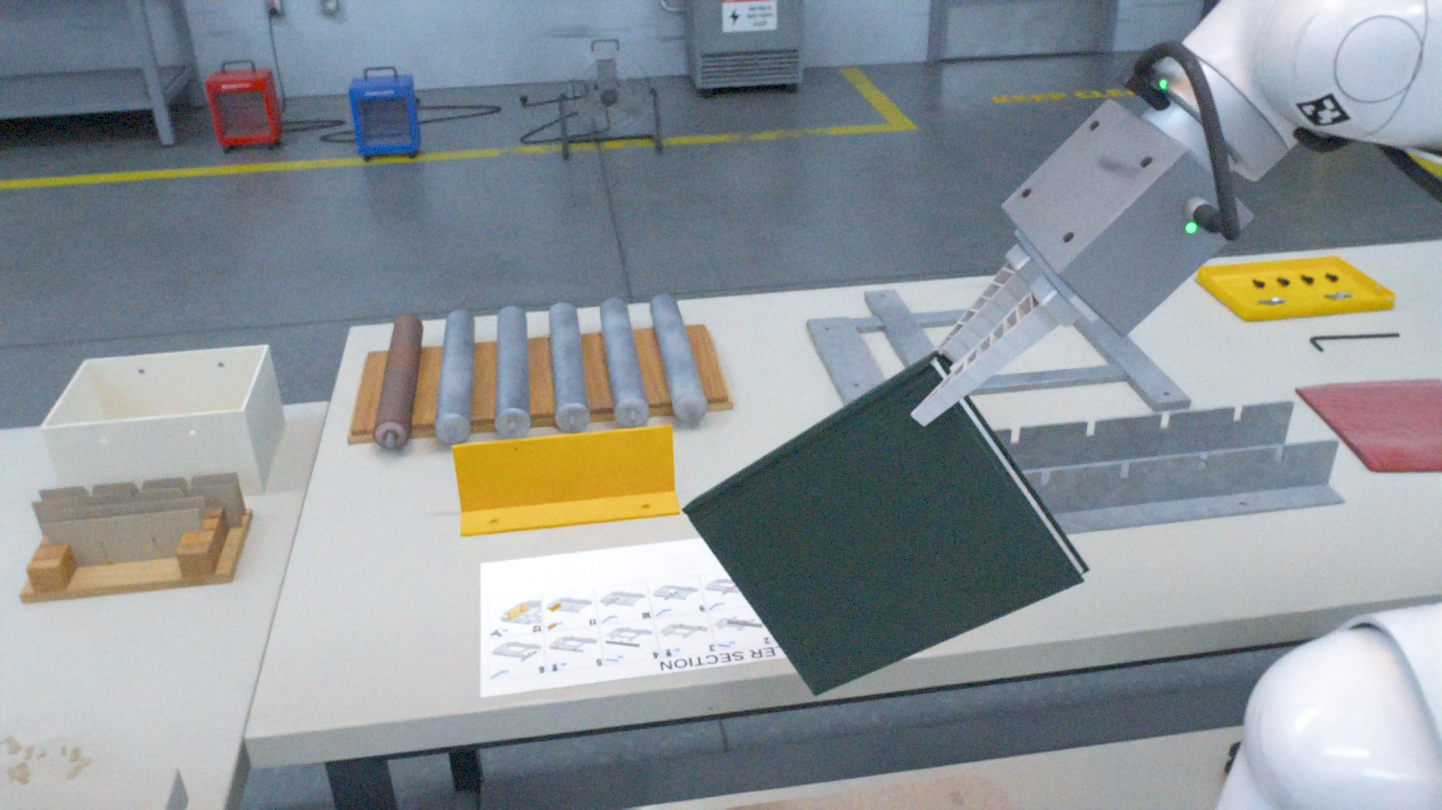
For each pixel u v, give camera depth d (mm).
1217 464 1111
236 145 5152
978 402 1299
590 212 4373
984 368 647
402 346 1337
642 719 935
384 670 944
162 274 3939
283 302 3731
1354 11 525
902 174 4685
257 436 1340
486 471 1109
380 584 1039
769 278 3832
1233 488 1128
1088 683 2209
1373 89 533
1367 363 1363
